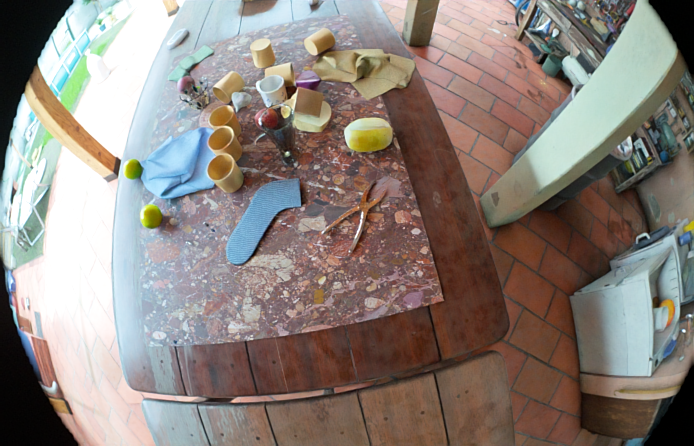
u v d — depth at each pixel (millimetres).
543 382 1238
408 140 783
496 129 1777
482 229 704
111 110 1842
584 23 1322
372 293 644
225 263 655
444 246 687
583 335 1253
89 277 1338
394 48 922
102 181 1586
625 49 389
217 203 706
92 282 1329
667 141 1044
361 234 689
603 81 542
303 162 750
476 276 663
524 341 1328
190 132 770
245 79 857
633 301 860
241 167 742
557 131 838
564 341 1316
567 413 1147
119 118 1798
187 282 634
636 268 1037
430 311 635
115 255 645
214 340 591
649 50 287
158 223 653
